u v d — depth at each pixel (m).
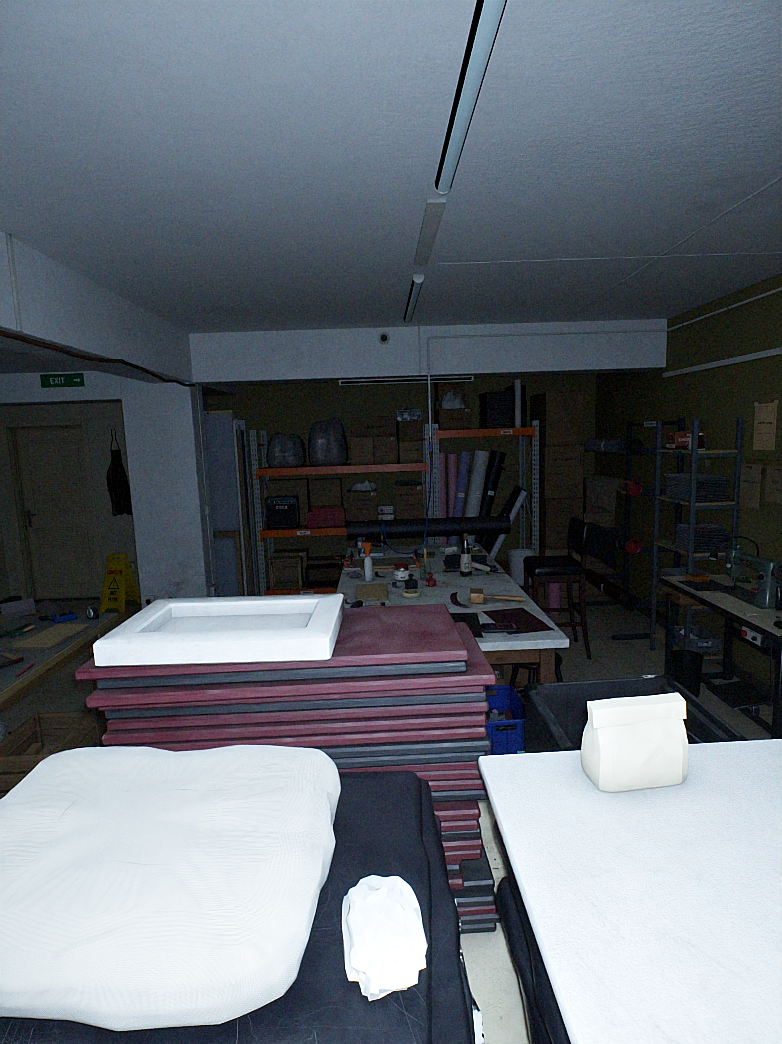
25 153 1.779
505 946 0.932
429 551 4.733
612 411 6.100
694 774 0.781
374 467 5.986
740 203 2.374
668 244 2.889
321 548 6.719
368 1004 0.471
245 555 5.564
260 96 1.526
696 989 0.484
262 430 6.515
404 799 0.736
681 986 0.487
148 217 2.316
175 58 1.363
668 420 4.939
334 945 0.527
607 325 4.892
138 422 4.906
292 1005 0.473
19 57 1.341
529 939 0.644
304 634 0.871
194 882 0.510
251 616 1.048
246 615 1.055
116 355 3.441
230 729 0.894
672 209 2.423
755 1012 0.463
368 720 0.905
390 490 6.645
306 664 0.879
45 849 0.559
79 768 0.697
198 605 1.058
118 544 6.654
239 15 1.233
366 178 2.033
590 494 5.489
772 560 3.264
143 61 1.370
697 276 3.531
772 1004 0.469
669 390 4.904
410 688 0.877
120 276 3.114
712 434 4.300
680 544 4.214
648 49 1.390
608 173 2.059
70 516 6.703
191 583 5.110
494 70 1.450
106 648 0.866
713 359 4.252
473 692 0.900
